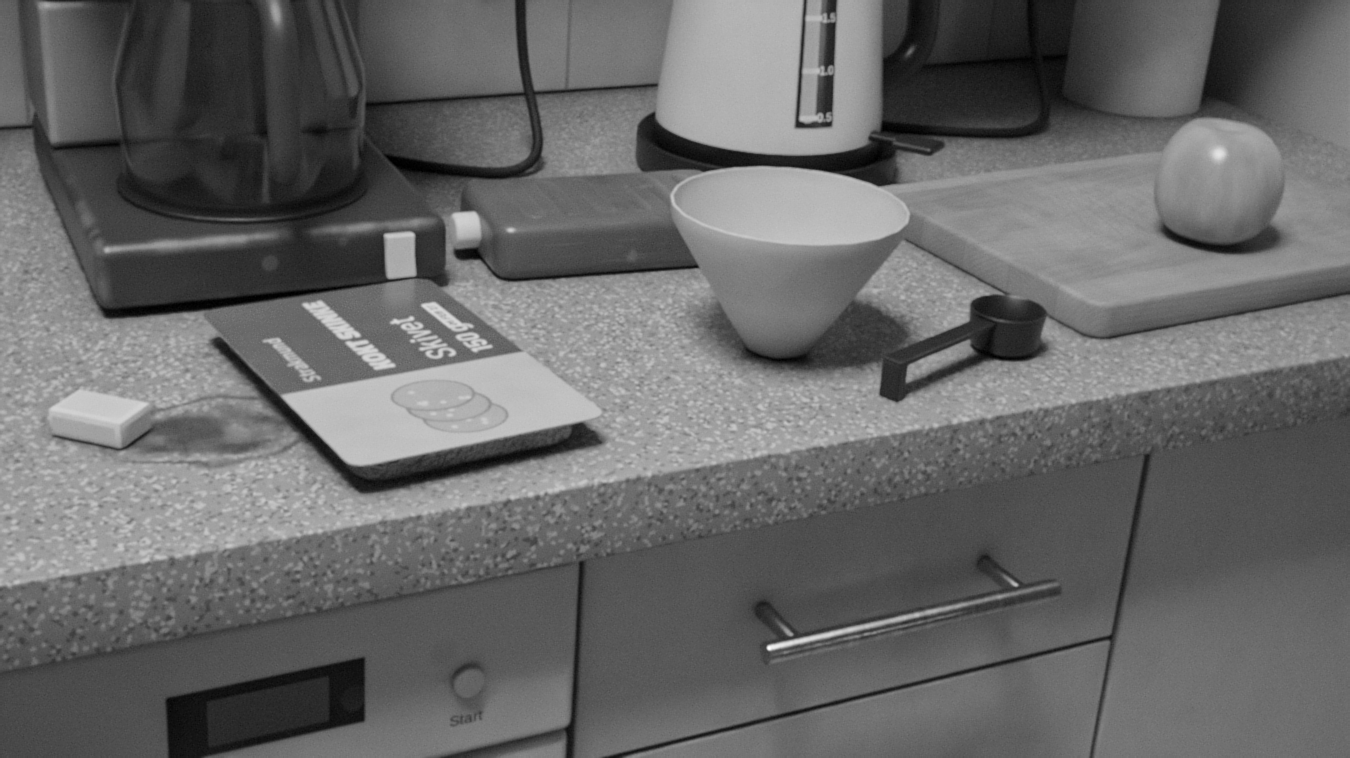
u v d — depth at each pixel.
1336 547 1.167
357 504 0.805
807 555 0.968
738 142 1.214
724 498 0.875
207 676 0.813
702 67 1.214
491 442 0.845
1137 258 1.100
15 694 0.775
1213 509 1.100
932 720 1.060
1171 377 0.993
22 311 0.978
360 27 1.140
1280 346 1.045
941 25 1.581
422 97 1.391
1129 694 1.131
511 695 0.894
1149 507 1.074
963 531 1.013
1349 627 1.205
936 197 1.185
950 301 1.078
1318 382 1.036
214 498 0.802
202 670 0.811
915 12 1.311
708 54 1.209
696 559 0.935
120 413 0.840
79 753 0.799
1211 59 1.591
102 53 1.083
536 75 1.427
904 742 1.057
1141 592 1.100
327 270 1.009
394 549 0.803
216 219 0.995
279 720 0.838
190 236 0.977
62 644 0.749
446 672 0.871
